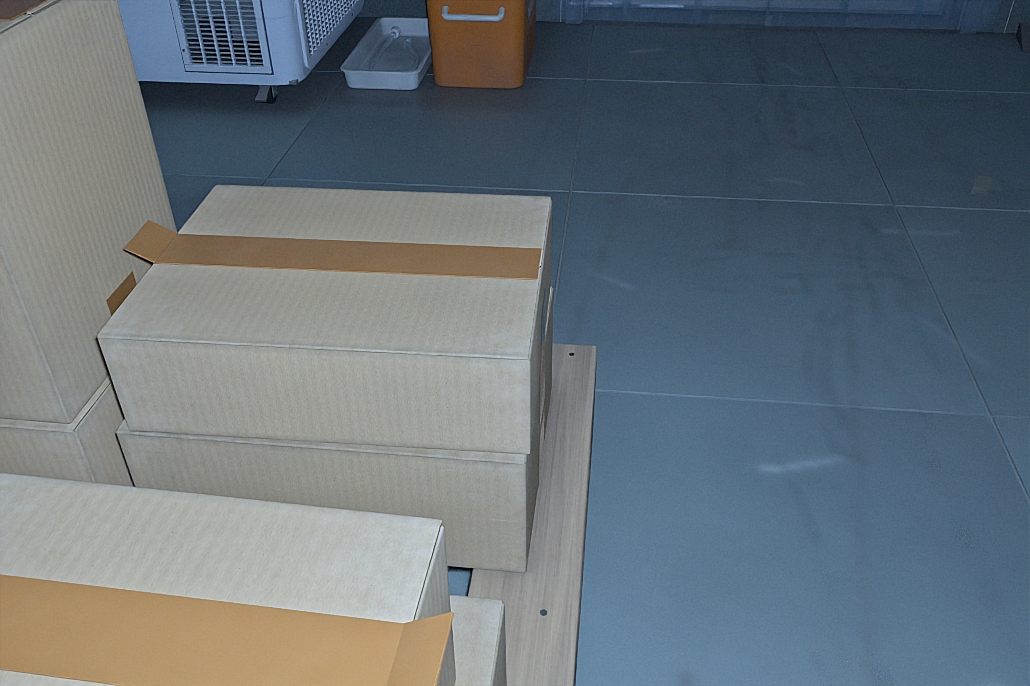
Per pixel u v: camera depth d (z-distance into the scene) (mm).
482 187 1667
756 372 1221
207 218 815
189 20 1916
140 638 411
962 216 1560
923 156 1751
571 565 783
